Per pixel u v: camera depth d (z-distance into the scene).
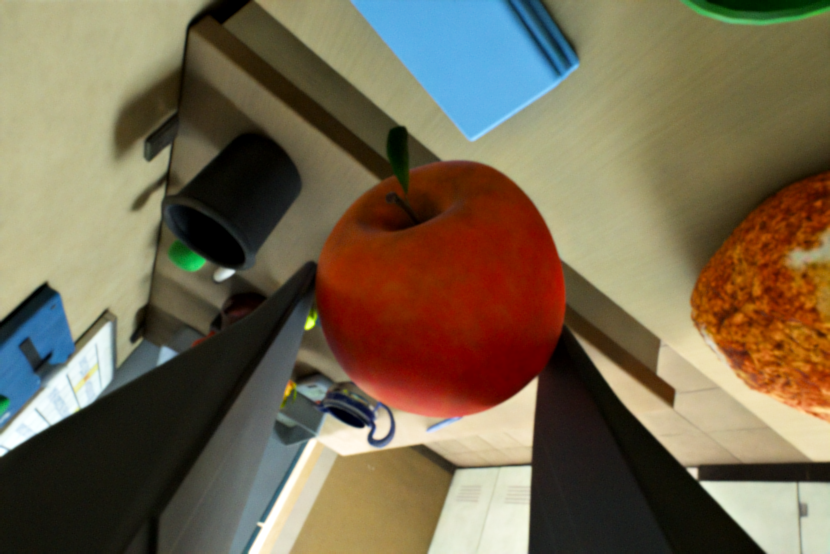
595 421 0.097
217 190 0.386
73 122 0.322
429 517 3.221
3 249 0.350
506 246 0.093
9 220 0.332
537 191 0.355
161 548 0.061
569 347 0.115
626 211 0.339
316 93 0.415
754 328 0.282
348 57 0.333
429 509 3.239
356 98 0.435
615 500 0.086
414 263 0.090
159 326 0.996
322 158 0.420
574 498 0.099
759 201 0.298
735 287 0.287
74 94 0.304
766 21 0.154
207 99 0.422
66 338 0.554
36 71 0.263
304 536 2.823
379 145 0.430
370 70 0.334
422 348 0.092
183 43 0.386
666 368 1.672
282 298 0.100
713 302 0.306
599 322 0.496
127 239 0.570
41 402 0.656
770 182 0.287
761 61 0.244
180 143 0.486
